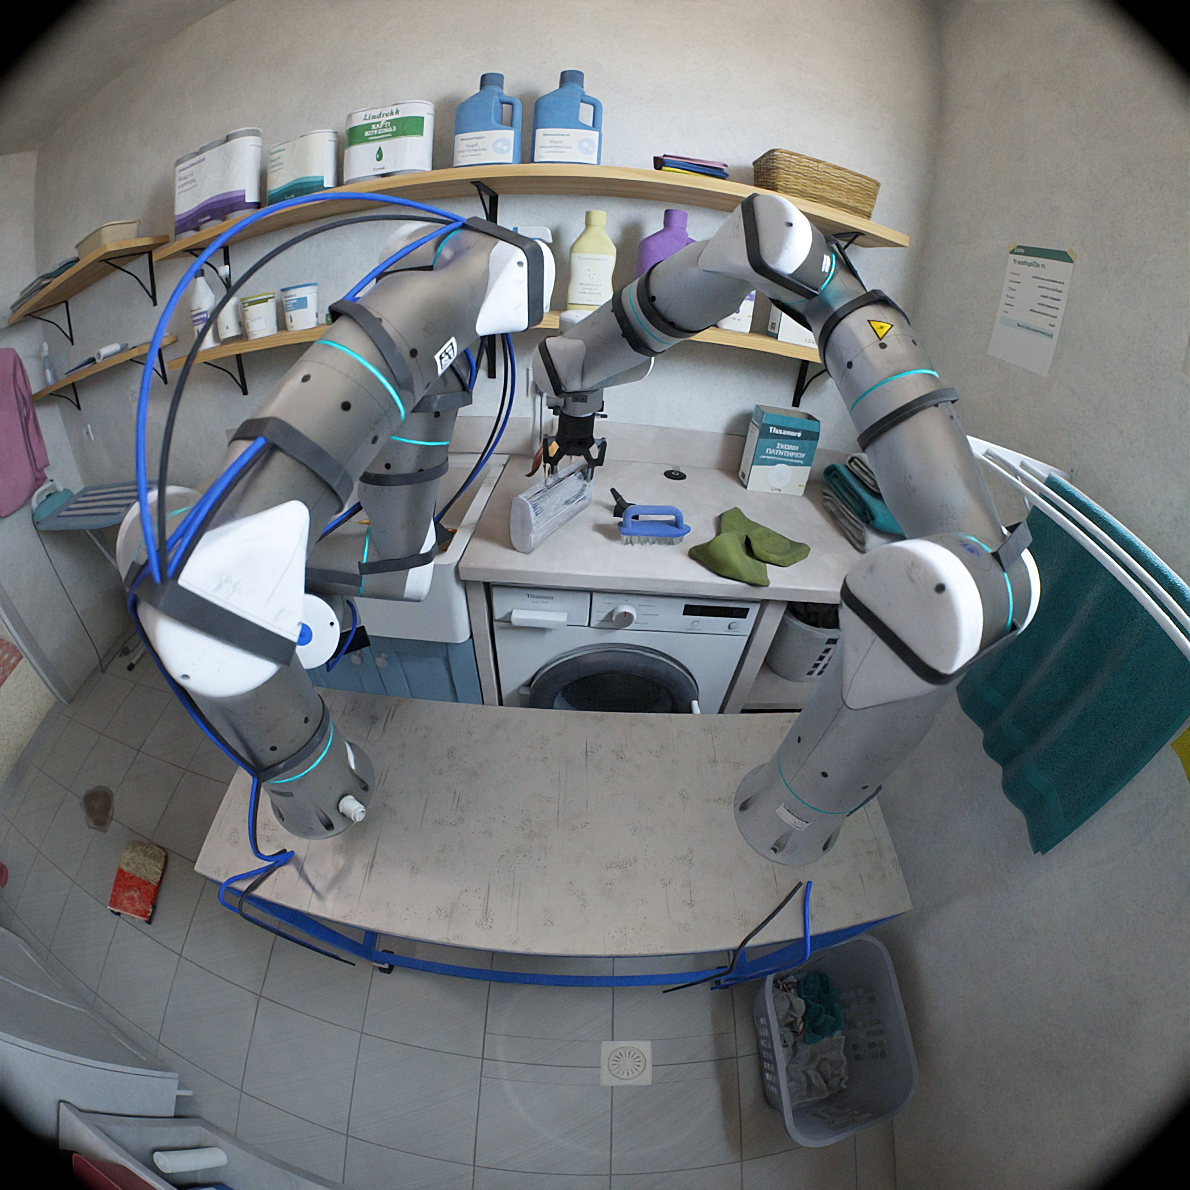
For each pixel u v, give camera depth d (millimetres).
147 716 1358
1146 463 374
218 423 1248
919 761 986
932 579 255
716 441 1315
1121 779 304
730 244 371
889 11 373
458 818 511
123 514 1042
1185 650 174
